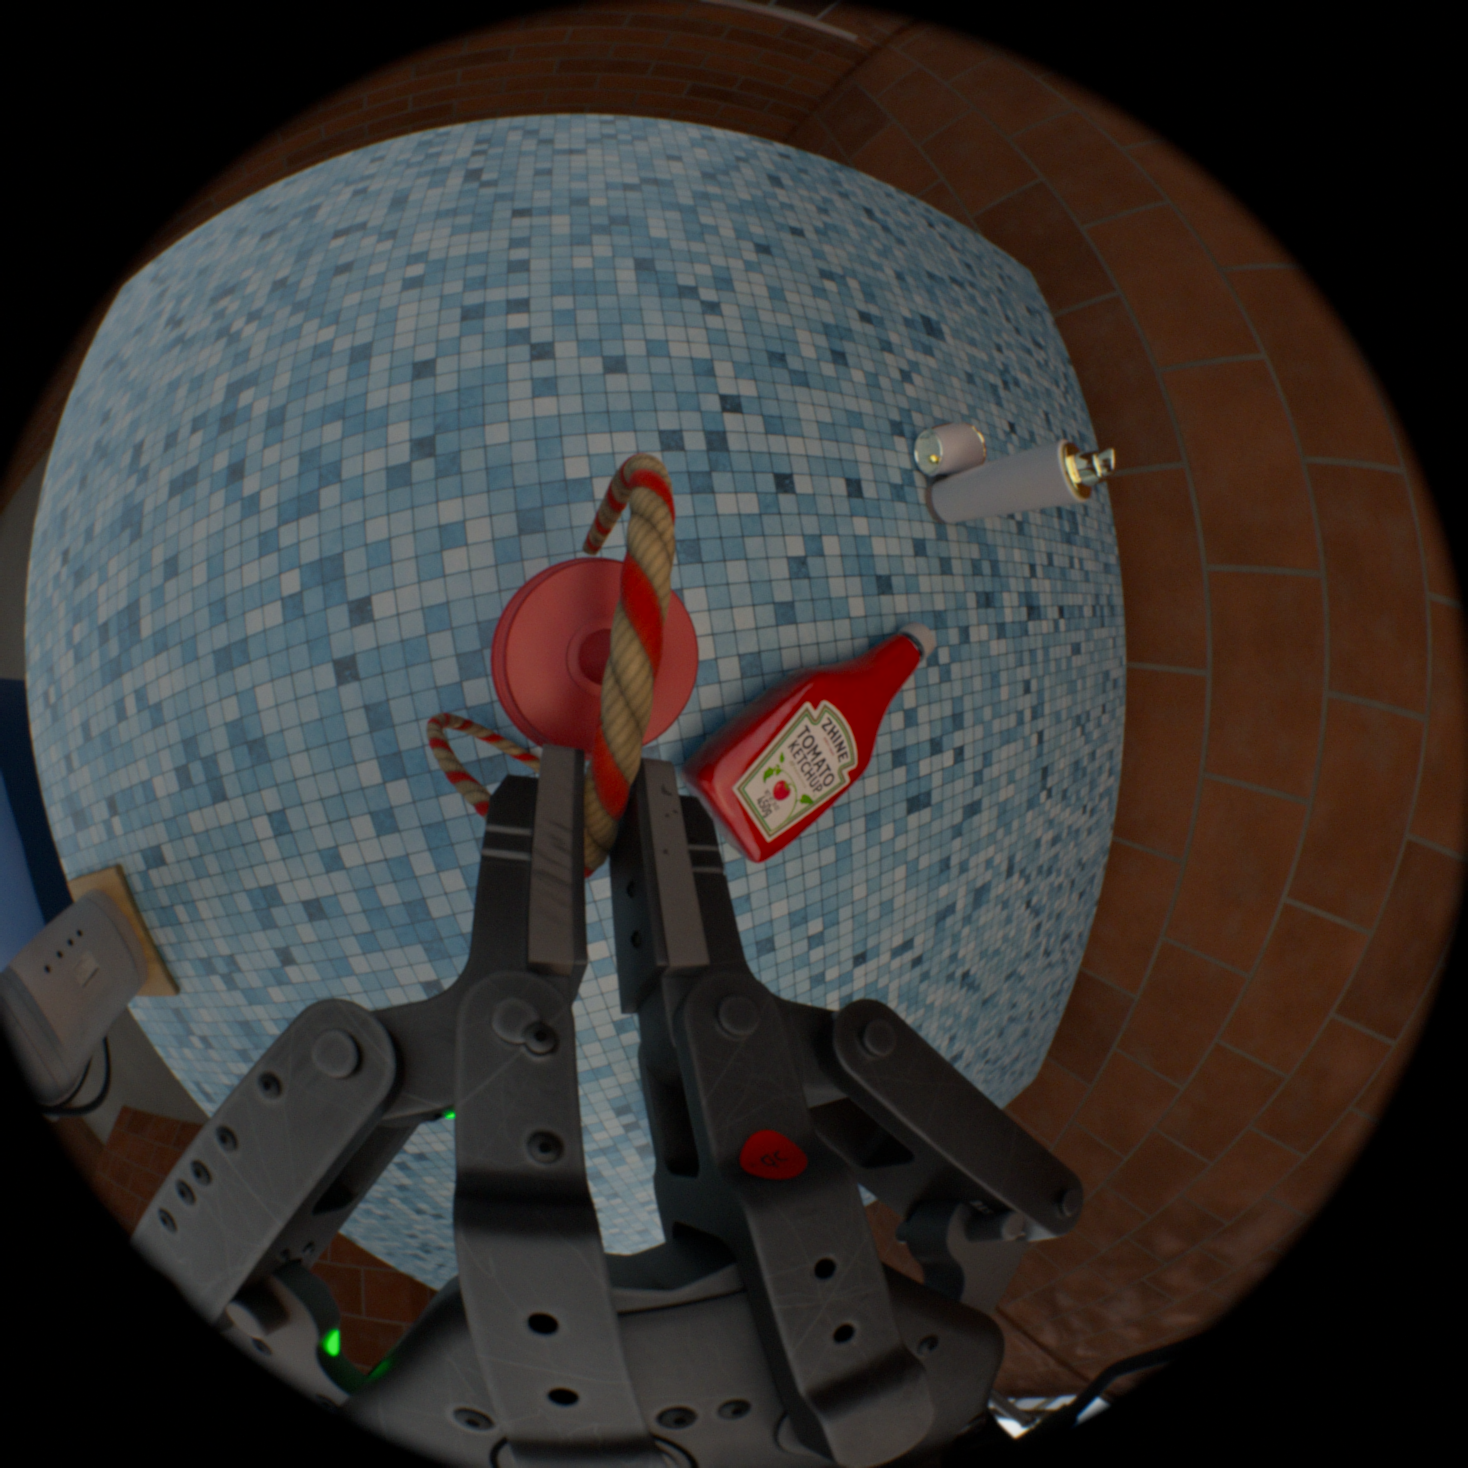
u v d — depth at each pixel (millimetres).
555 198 167
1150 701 531
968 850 422
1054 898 537
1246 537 293
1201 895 459
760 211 223
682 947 53
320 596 195
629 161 169
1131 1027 577
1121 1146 521
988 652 386
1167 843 528
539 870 54
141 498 108
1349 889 172
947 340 315
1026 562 393
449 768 146
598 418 234
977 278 319
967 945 461
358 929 232
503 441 217
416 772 235
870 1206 1876
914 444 319
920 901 407
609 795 67
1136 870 591
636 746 65
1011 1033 595
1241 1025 331
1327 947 194
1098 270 266
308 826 212
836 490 300
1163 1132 425
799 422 280
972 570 363
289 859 208
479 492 219
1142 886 579
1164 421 339
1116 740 543
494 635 104
